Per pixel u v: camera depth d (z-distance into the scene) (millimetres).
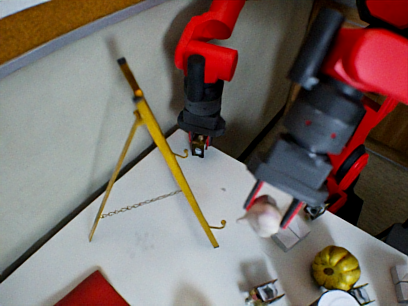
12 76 421
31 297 537
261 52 1217
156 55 686
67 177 631
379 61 291
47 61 461
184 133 870
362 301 513
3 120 442
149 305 548
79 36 471
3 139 457
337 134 341
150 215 683
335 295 467
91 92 576
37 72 455
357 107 328
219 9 582
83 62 524
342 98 324
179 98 865
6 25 365
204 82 594
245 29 996
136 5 538
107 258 607
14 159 493
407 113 1531
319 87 334
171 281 583
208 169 784
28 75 443
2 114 436
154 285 575
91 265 594
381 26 604
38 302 533
